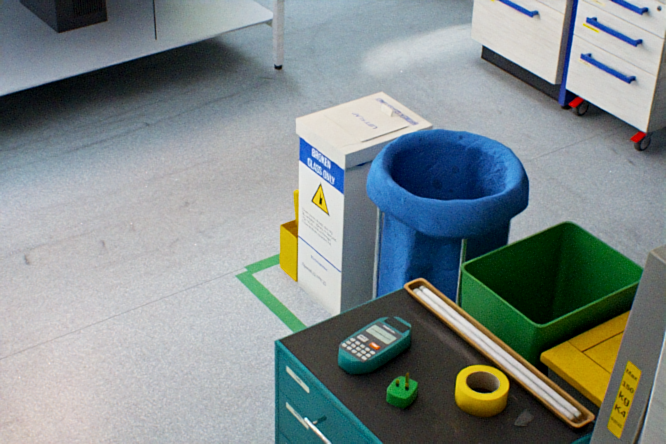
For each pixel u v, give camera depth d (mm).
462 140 3325
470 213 3023
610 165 4478
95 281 3787
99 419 3263
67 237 3987
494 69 5129
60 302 3692
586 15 4528
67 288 3753
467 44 5332
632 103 4468
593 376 2705
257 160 4439
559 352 2773
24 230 4015
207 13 4985
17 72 4487
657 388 1334
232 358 3492
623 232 4102
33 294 3722
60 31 4782
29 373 3413
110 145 4502
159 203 4176
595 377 2702
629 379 1447
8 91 4365
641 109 4439
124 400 3330
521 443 2429
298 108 4787
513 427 2467
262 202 4199
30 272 3818
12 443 3178
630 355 1433
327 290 3648
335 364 2618
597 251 3080
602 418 1513
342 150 3326
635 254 3993
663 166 4482
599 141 4629
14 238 3974
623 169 4456
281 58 5049
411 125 3457
